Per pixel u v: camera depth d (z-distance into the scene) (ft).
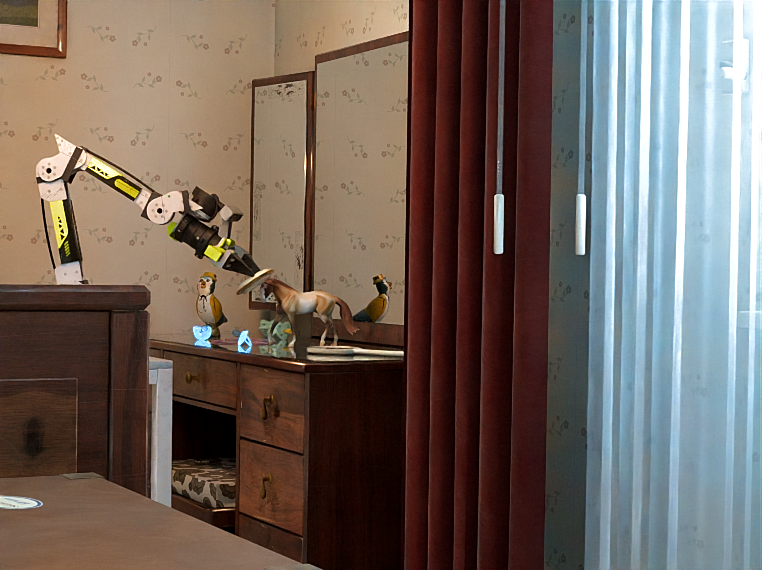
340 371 9.375
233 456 11.844
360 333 11.548
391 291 11.093
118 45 12.693
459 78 8.894
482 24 8.659
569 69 9.459
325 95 12.081
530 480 8.111
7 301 5.544
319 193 12.164
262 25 13.350
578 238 7.972
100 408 5.763
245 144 13.292
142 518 4.586
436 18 9.164
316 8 12.667
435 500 8.896
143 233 12.839
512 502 8.163
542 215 8.113
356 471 9.440
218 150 13.166
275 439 9.697
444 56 8.870
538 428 8.129
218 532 4.373
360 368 9.439
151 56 12.841
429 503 8.938
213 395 10.629
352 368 9.411
